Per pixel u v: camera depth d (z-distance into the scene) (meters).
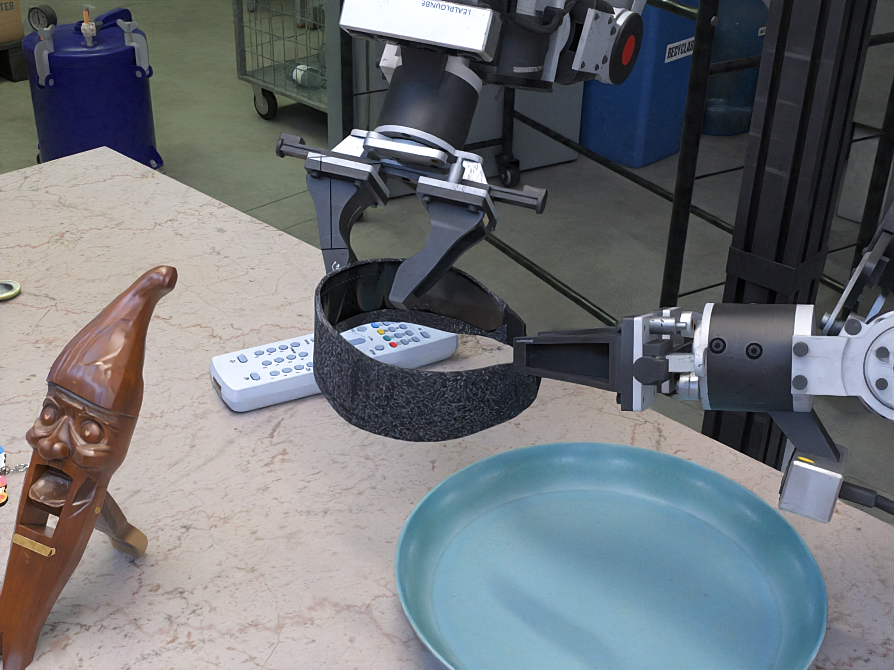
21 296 0.983
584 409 0.854
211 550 0.709
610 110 3.312
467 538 0.715
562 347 0.606
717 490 0.738
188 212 1.140
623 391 0.568
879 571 0.708
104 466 0.623
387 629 0.655
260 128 3.551
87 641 0.641
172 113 3.648
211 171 3.245
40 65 2.852
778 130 0.940
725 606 0.668
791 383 0.567
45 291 0.991
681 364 0.573
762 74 0.931
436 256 0.695
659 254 2.856
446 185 0.693
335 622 0.659
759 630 0.653
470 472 0.739
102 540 0.715
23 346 0.912
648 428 0.835
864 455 2.142
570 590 0.677
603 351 0.595
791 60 0.911
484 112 3.120
